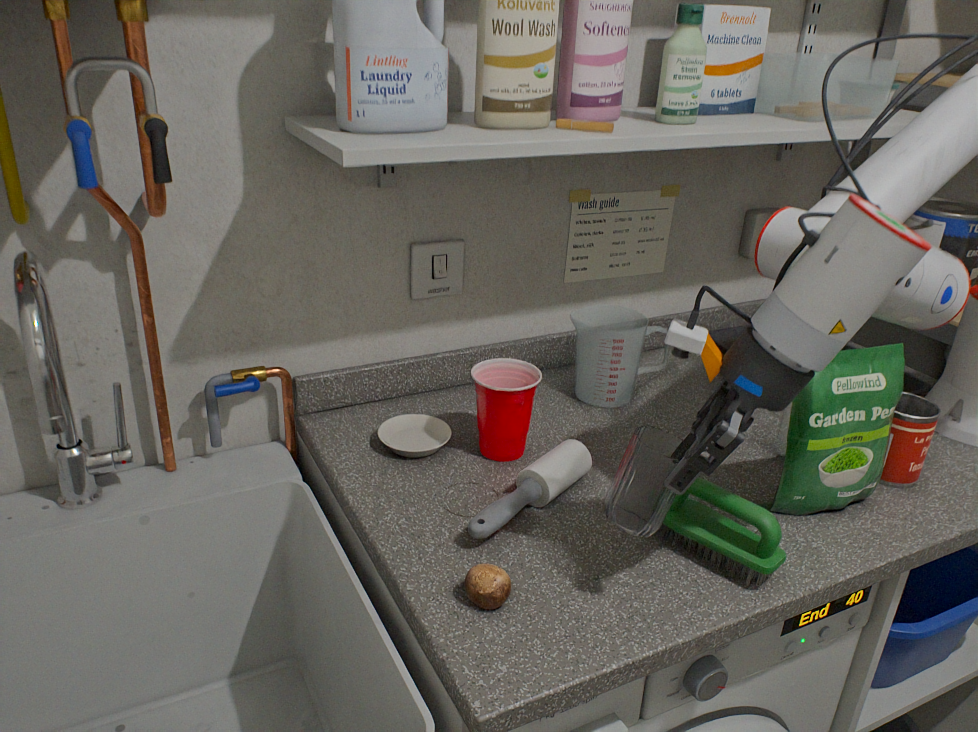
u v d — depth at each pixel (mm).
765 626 864
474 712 713
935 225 1447
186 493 1065
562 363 1380
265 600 1155
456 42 1086
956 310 756
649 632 811
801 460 963
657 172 1330
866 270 659
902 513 1022
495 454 1088
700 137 1025
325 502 1110
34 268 802
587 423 1203
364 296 1177
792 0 1314
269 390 1168
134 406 1086
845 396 946
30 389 1016
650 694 902
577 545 935
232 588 1123
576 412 1234
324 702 1116
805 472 972
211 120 985
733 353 744
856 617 1043
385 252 1164
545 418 1212
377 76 883
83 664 1060
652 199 1346
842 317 680
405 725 805
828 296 676
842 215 673
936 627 1151
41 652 1027
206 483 1088
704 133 1026
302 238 1098
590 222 1307
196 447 1152
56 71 892
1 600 981
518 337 1337
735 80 1184
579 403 1261
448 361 1270
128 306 1030
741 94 1201
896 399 965
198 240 1036
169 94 953
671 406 1265
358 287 1167
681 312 1479
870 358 959
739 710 1039
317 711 1130
